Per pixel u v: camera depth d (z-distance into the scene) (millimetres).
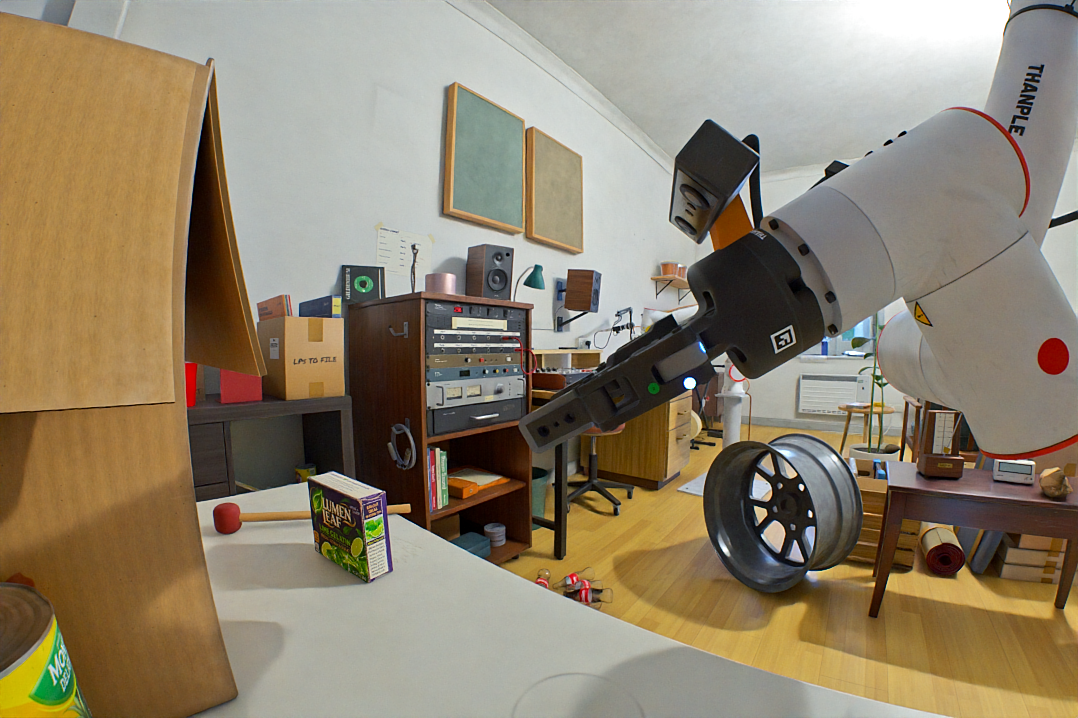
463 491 1479
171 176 132
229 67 1171
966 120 148
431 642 228
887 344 284
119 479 130
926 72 2116
